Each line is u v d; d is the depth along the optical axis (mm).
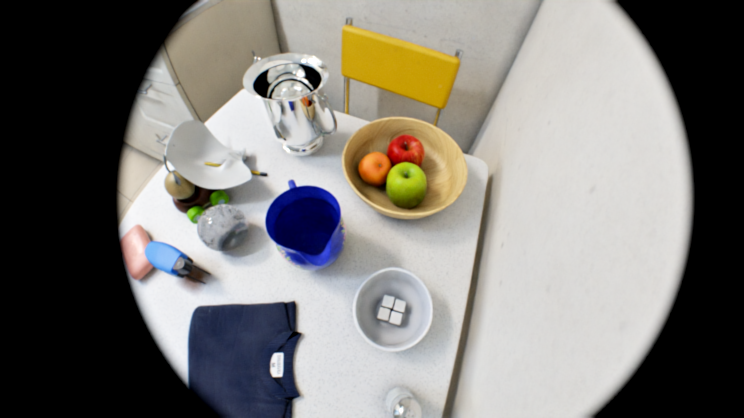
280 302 353
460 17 731
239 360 306
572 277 209
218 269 371
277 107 389
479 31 748
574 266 211
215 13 641
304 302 368
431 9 737
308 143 479
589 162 238
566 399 156
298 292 374
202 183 381
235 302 350
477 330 369
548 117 377
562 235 246
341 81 1062
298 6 836
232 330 322
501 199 477
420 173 433
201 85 710
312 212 401
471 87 910
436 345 362
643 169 164
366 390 318
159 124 838
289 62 435
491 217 500
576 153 268
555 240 256
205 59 685
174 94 653
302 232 413
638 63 190
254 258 390
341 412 299
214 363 296
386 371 335
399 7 758
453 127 1080
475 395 292
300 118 418
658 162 151
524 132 471
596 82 262
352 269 405
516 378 228
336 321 361
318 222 418
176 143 386
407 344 317
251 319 333
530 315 251
